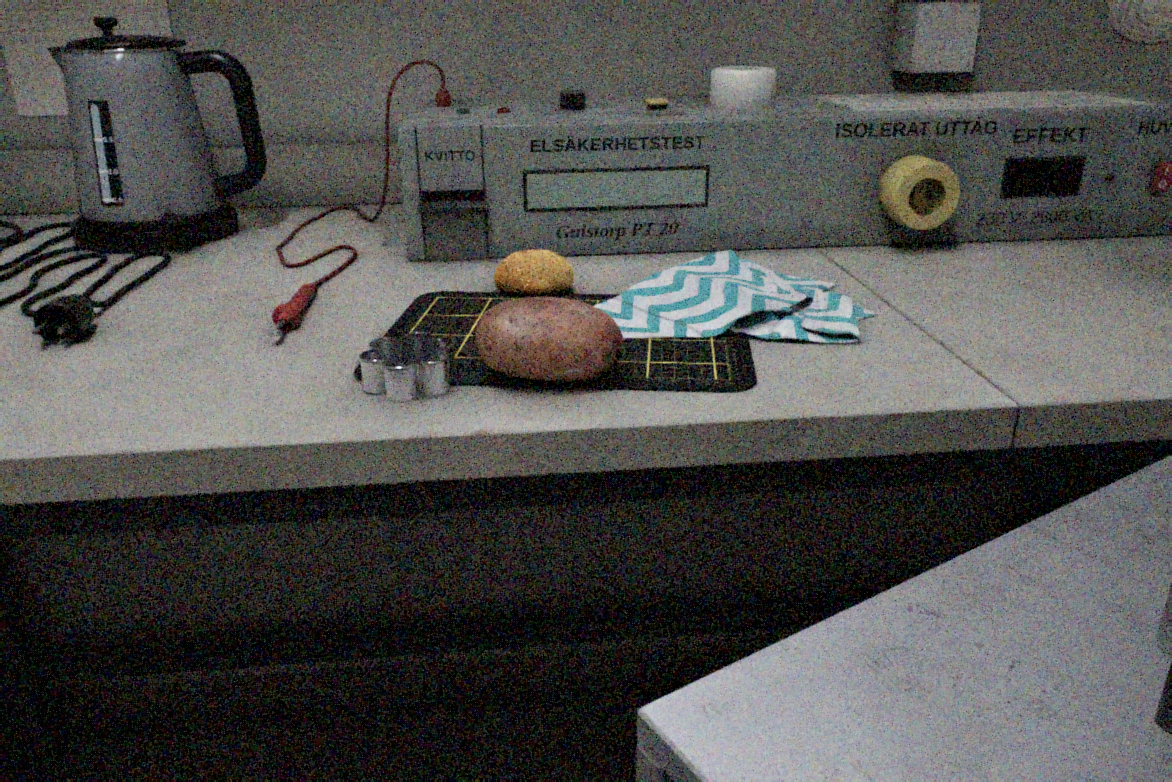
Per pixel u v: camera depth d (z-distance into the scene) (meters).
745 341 0.734
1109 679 0.351
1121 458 0.704
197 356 0.718
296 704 1.594
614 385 0.653
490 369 0.682
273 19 1.168
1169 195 1.030
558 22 1.205
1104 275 0.906
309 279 0.913
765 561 1.579
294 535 1.464
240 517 0.645
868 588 1.625
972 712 0.336
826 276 0.910
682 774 0.320
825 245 1.011
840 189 0.988
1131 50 1.298
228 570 1.477
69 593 1.463
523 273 0.834
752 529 1.551
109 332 0.772
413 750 1.523
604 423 0.600
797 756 0.317
